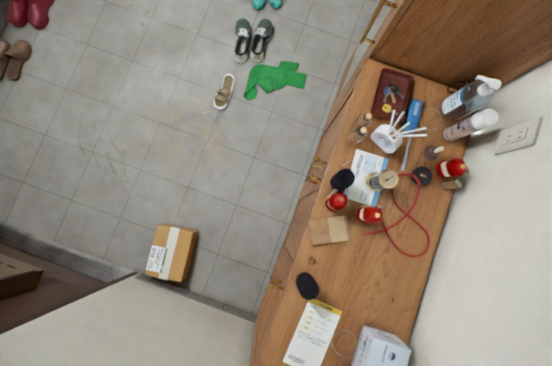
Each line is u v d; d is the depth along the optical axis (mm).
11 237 1723
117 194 1768
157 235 1625
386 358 762
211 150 1808
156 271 1604
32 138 1788
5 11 1815
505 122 801
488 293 654
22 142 1784
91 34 1861
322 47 1890
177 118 1822
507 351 562
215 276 1736
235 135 1821
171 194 1776
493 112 755
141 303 1351
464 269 753
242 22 1823
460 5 656
